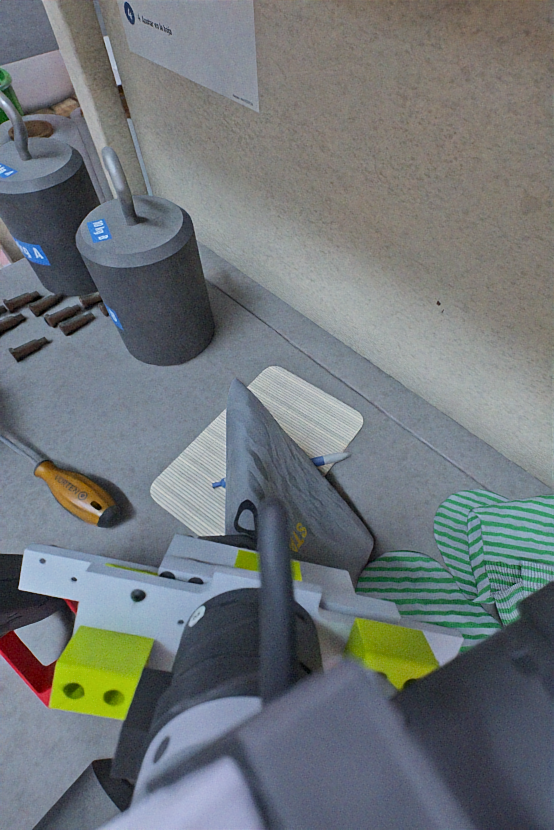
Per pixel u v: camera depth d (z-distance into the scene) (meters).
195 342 0.478
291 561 0.082
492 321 0.342
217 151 0.459
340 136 0.338
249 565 0.175
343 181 0.363
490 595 0.344
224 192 0.496
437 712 0.075
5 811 0.283
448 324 0.377
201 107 0.435
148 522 0.390
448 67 0.256
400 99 0.287
